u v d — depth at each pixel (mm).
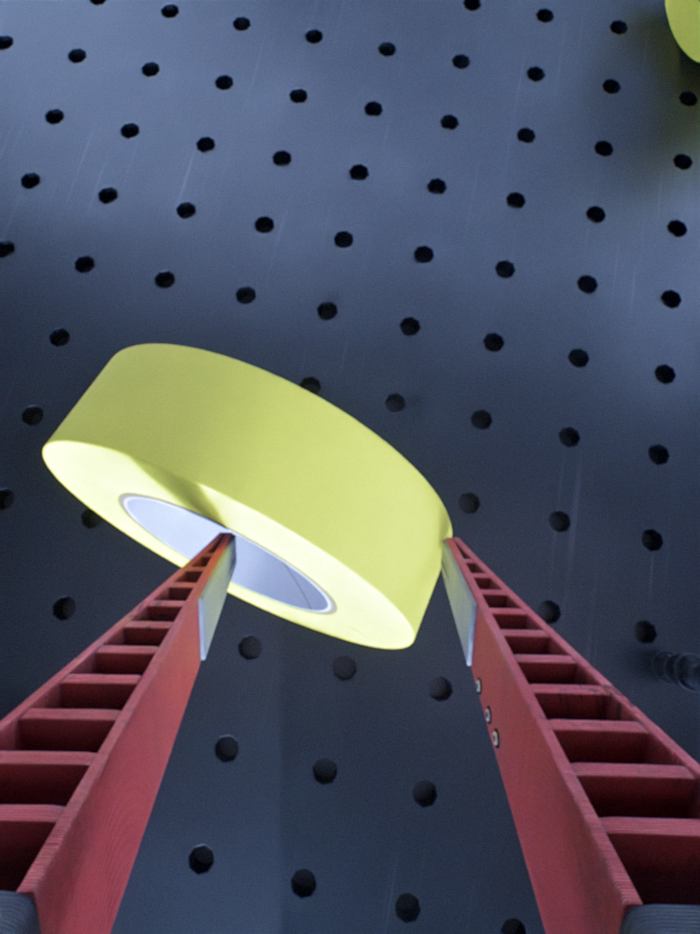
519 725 104
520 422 348
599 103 402
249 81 404
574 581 326
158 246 374
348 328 361
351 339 360
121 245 374
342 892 290
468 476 340
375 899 290
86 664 111
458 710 310
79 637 317
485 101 401
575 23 417
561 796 85
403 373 355
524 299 367
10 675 313
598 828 76
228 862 293
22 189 383
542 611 334
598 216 389
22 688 311
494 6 421
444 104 401
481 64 409
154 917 287
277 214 380
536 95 403
